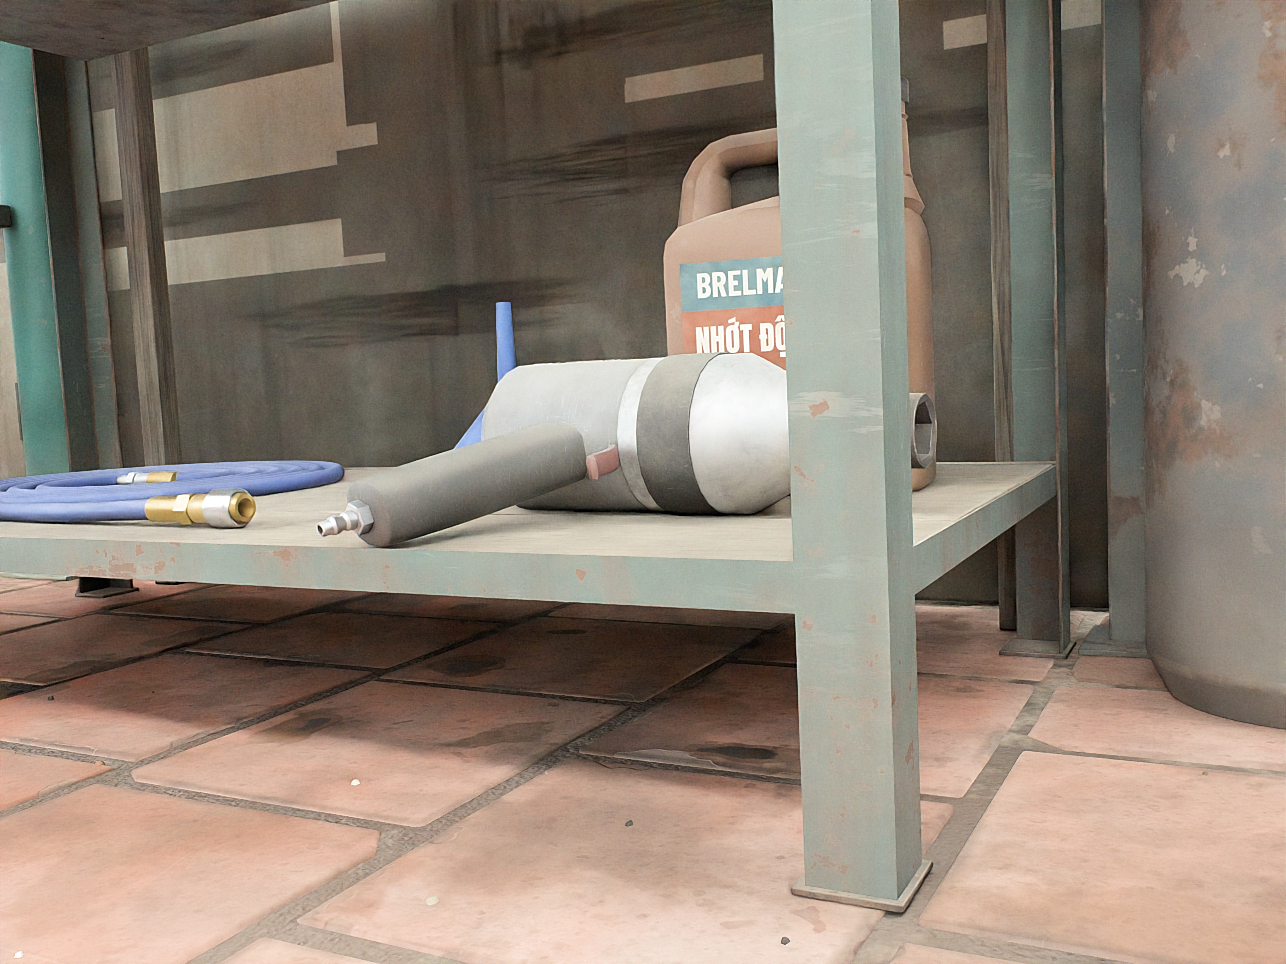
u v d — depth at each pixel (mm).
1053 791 698
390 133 1523
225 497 817
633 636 1167
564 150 1410
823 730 565
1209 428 794
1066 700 882
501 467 722
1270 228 751
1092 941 518
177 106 1685
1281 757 738
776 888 587
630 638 1159
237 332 1678
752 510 755
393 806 728
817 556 558
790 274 549
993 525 770
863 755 557
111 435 1568
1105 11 988
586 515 810
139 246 1579
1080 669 966
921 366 844
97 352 1564
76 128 1539
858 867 564
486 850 652
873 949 526
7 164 1695
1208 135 776
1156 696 881
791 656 1057
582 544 669
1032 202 1017
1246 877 573
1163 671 863
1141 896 558
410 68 1498
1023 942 524
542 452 744
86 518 892
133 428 1793
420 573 670
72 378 1551
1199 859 596
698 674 1017
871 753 555
